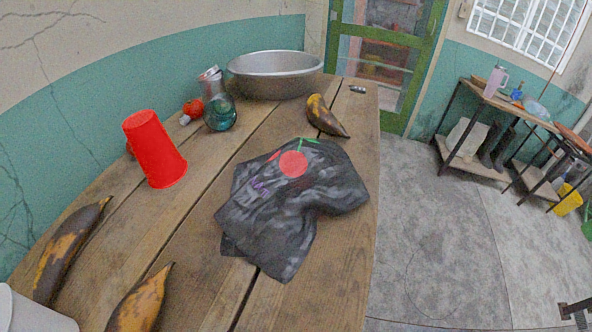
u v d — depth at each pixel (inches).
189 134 17.76
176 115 20.63
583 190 37.70
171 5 15.65
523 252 35.48
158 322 6.56
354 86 26.64
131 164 14.38
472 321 26.34
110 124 13.90
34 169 7.72
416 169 60.81
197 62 22.73
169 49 17.87
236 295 8.15
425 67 54.19
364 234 10.87
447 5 39.25
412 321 28.74
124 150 16.03
